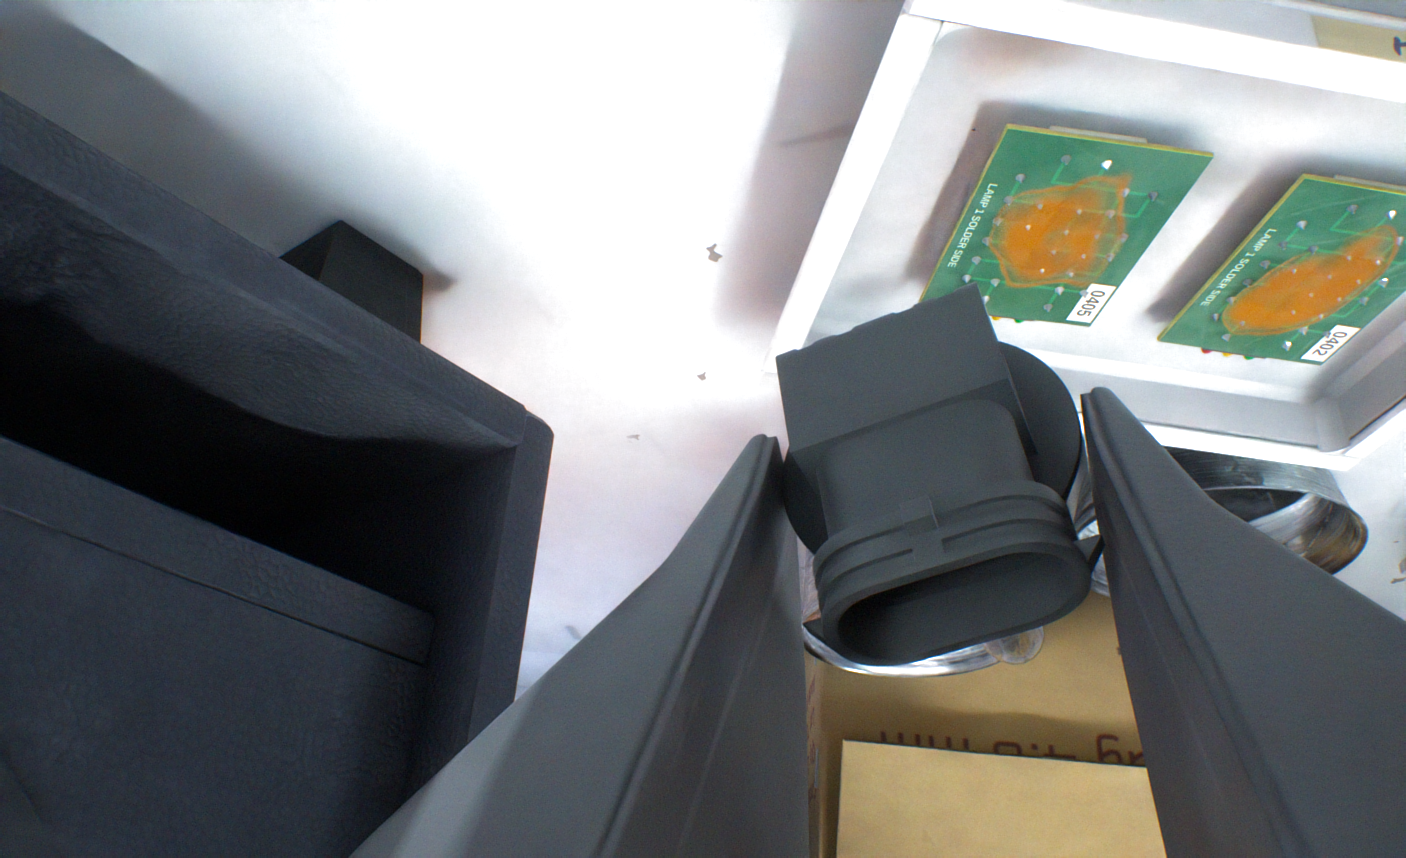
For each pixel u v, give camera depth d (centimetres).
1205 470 39.7
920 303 12.4
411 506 34.9
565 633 62.1
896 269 34.4
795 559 13.5
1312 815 6.7
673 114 30.2
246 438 33.5
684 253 34.9
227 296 27.8
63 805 23.5
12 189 25.0
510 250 35.3
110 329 29.2
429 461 34.1
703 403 41.9
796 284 31.9
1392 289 32.7
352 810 28.3
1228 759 7.7
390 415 32.0
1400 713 7.3
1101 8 24.0
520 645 31.1
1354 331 34.3
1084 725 48.2
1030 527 10.3
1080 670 49.3
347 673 29.2
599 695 9.3
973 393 11.5
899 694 48.5
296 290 28.7
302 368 30.2
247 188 33.7
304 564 29.1
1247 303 33.4
